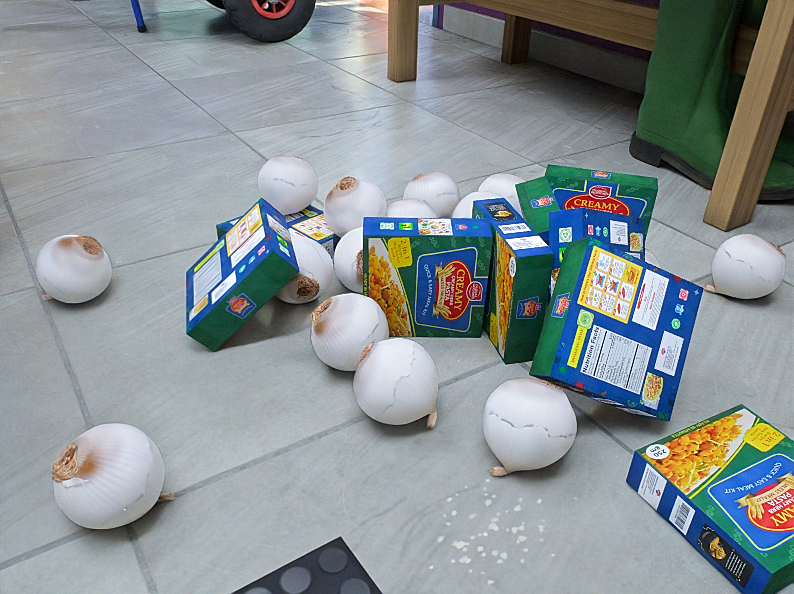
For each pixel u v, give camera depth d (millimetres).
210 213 995
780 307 815
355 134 1291
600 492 570
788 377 704
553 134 1316
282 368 698
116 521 498
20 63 1666
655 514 551
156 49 1816
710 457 553
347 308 655
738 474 538
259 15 1822
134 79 1572
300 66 1699
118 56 1744
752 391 684
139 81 1559
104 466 487
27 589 483
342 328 648
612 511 553
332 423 632
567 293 599
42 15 2155
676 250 930
